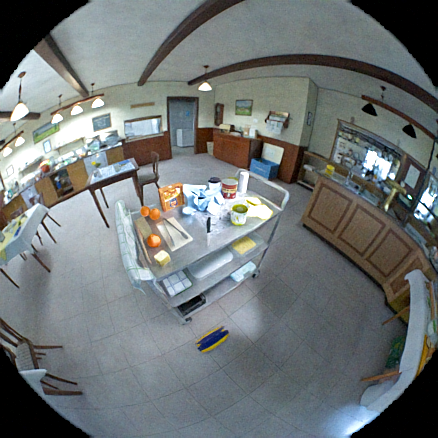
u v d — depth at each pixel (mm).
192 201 760
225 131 3946
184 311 804
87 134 2370
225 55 1468
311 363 626
